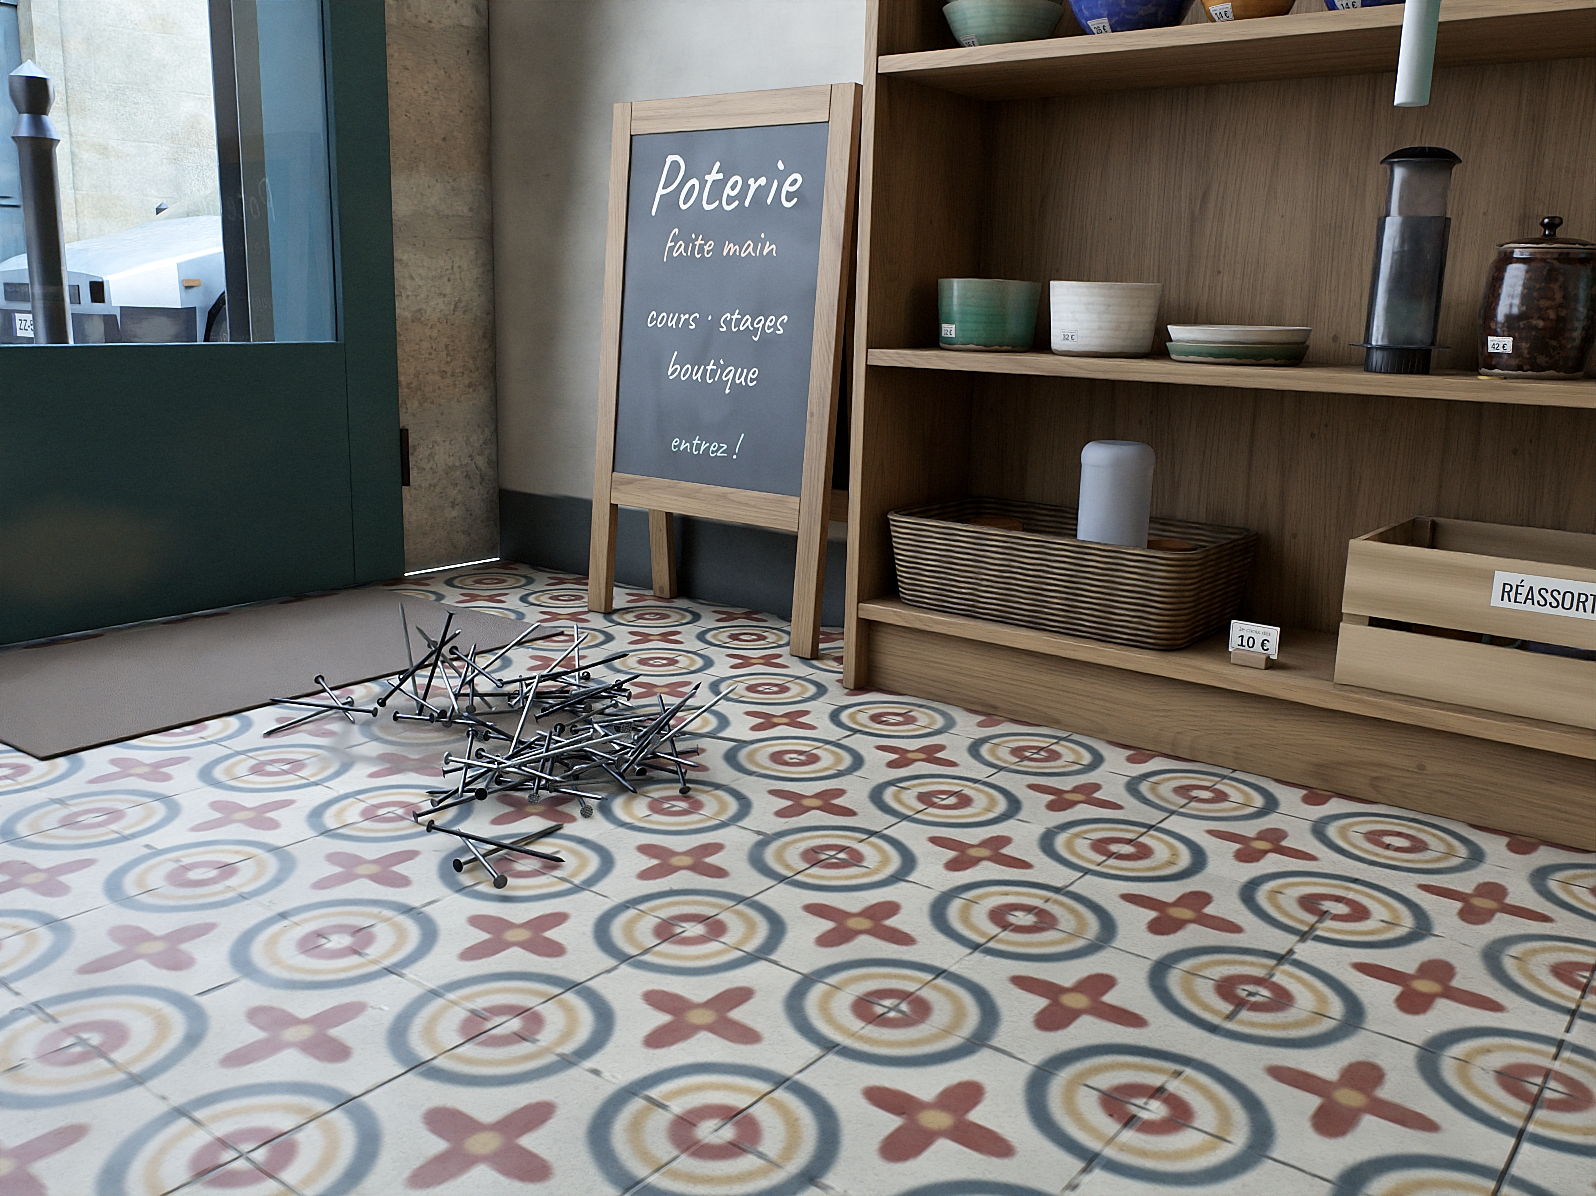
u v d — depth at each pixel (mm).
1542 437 1536
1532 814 1379
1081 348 1650
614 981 1048
